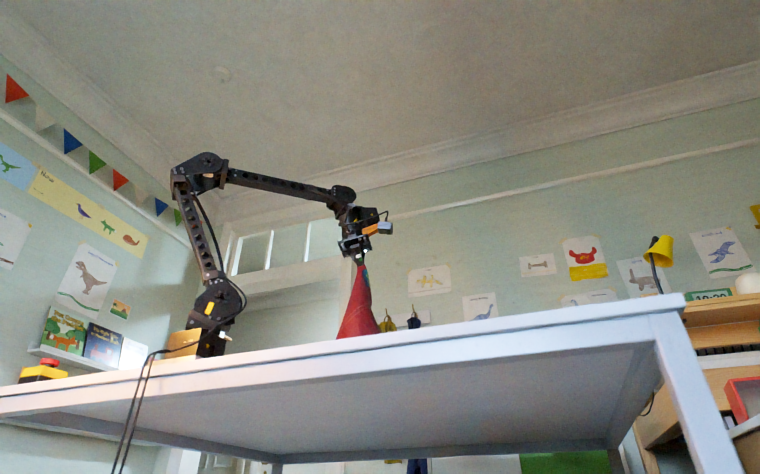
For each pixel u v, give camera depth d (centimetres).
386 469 240.0
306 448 180.0
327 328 510.3
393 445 172.9
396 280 300.3
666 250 141.2
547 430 142.9
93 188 288.3
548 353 62.6
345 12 245.4
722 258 235.5
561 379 88.8
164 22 250.0
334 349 73.4
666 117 290.8
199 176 115.3
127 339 290.1
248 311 563.8
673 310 58.7
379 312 292.1
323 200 129.6
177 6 242.2
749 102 277.1
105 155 302.1
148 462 288.3
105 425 124.8
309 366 74.6
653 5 242.5
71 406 91.9
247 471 454.7
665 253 140.3
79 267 268.4
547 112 307.1
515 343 64.0
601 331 60.5
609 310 60.6
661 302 58.7
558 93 293.3
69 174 274.0
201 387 80.7
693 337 135.8
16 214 239.8
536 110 305.6
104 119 300.2
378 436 152.9
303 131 321.7
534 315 64.1
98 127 298.5
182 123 314.7
